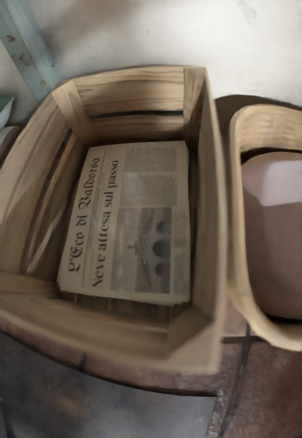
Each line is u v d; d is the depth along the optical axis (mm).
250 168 266
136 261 253
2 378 199
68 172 313
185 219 269
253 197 242
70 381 207
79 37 199
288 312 185
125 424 171
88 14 160
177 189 289
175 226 266
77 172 344
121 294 237
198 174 301
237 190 170
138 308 250
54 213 282
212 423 163
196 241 270
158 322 210
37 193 237
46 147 243
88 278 249
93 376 213
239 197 167
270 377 185
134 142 370
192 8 148
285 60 182
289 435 113
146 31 193
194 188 315
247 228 231
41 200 349
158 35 199
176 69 210
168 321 222
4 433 103
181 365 87
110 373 217
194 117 271
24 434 138
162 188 292
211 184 161
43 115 220
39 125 217
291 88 225
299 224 225
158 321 216
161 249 256
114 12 161
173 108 278
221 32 176
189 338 99
